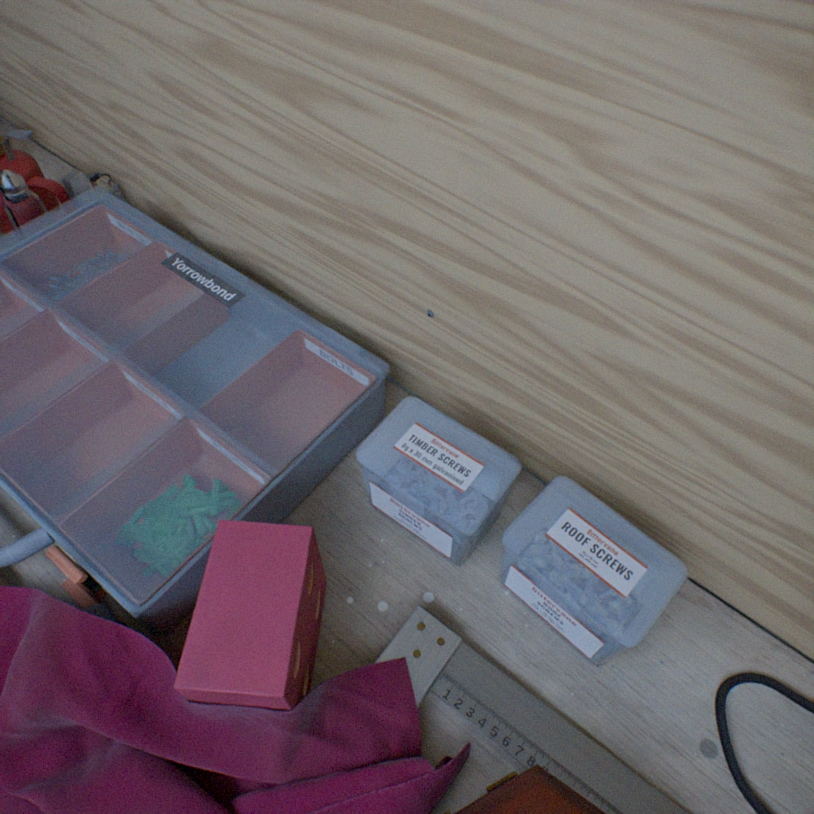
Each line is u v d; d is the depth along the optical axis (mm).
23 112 826
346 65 400
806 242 285
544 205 367
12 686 390
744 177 285
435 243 451
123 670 399
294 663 378
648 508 482
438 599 491
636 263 351
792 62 246
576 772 417
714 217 305
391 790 384
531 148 349
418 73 367
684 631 480
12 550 470
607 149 320
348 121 431
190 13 470
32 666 388
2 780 397
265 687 355
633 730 438
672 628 481
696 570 491
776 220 287
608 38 285
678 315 354
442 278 471
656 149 303
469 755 427
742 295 321
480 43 329
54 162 837
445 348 526
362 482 553
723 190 294
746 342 337
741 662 467
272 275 650
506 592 496
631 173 319
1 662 430
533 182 362
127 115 639
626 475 474
